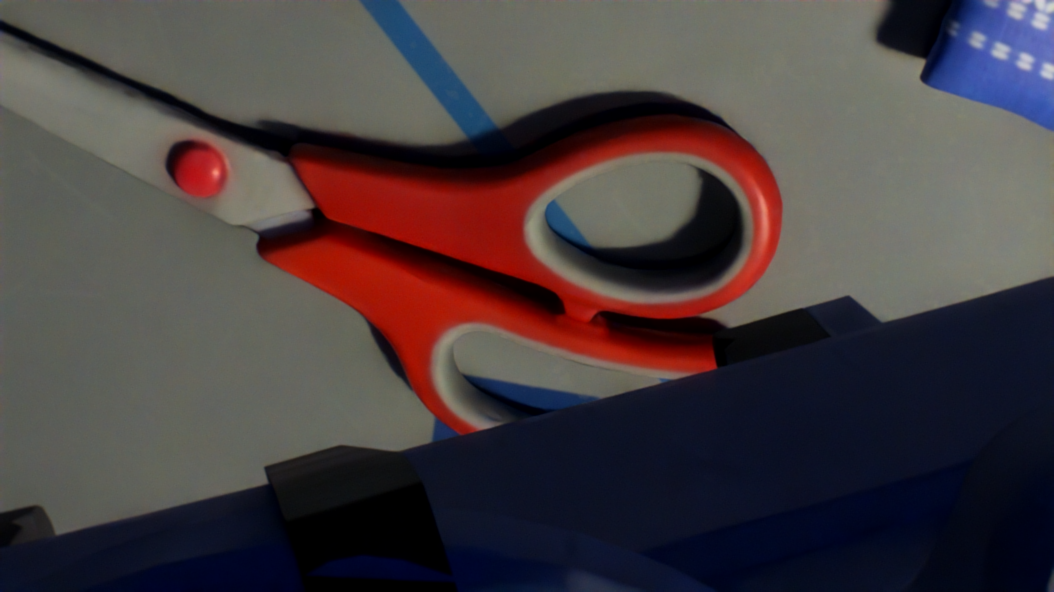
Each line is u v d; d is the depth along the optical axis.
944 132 0.350
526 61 0.354
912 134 0.351
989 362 0.125
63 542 0.136
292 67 0.359
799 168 0.356
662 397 0.136
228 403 0.386
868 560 0.104
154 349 0.383
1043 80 0.331
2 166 0.372
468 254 0.357
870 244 0.360
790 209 0.359
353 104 0.360
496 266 0.357
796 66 0.349
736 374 0.137
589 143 0.348
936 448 0.112
